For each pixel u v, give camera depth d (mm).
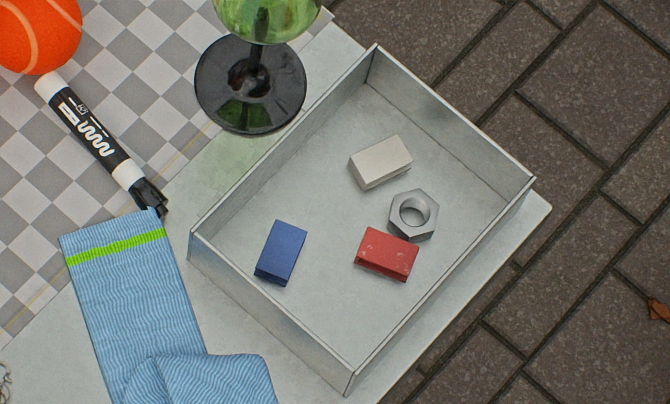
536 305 2180
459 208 1280
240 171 1271
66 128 1267
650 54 2306
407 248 1251
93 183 1256
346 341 1240
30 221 1242
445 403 2129
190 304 1234
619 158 2260
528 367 2154
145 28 1298
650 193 2243
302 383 1227
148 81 1285
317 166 1279
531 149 2246
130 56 1290
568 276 2197
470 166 1285
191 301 1237
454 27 2290
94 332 1220
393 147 1274
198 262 1232
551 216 2220
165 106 1280
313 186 1274
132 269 1237
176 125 1277
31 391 1205
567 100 2273
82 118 1251
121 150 1250
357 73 1264
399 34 2279
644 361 2172
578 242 2213
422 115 1279
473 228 1276
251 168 1214
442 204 1279
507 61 2281
